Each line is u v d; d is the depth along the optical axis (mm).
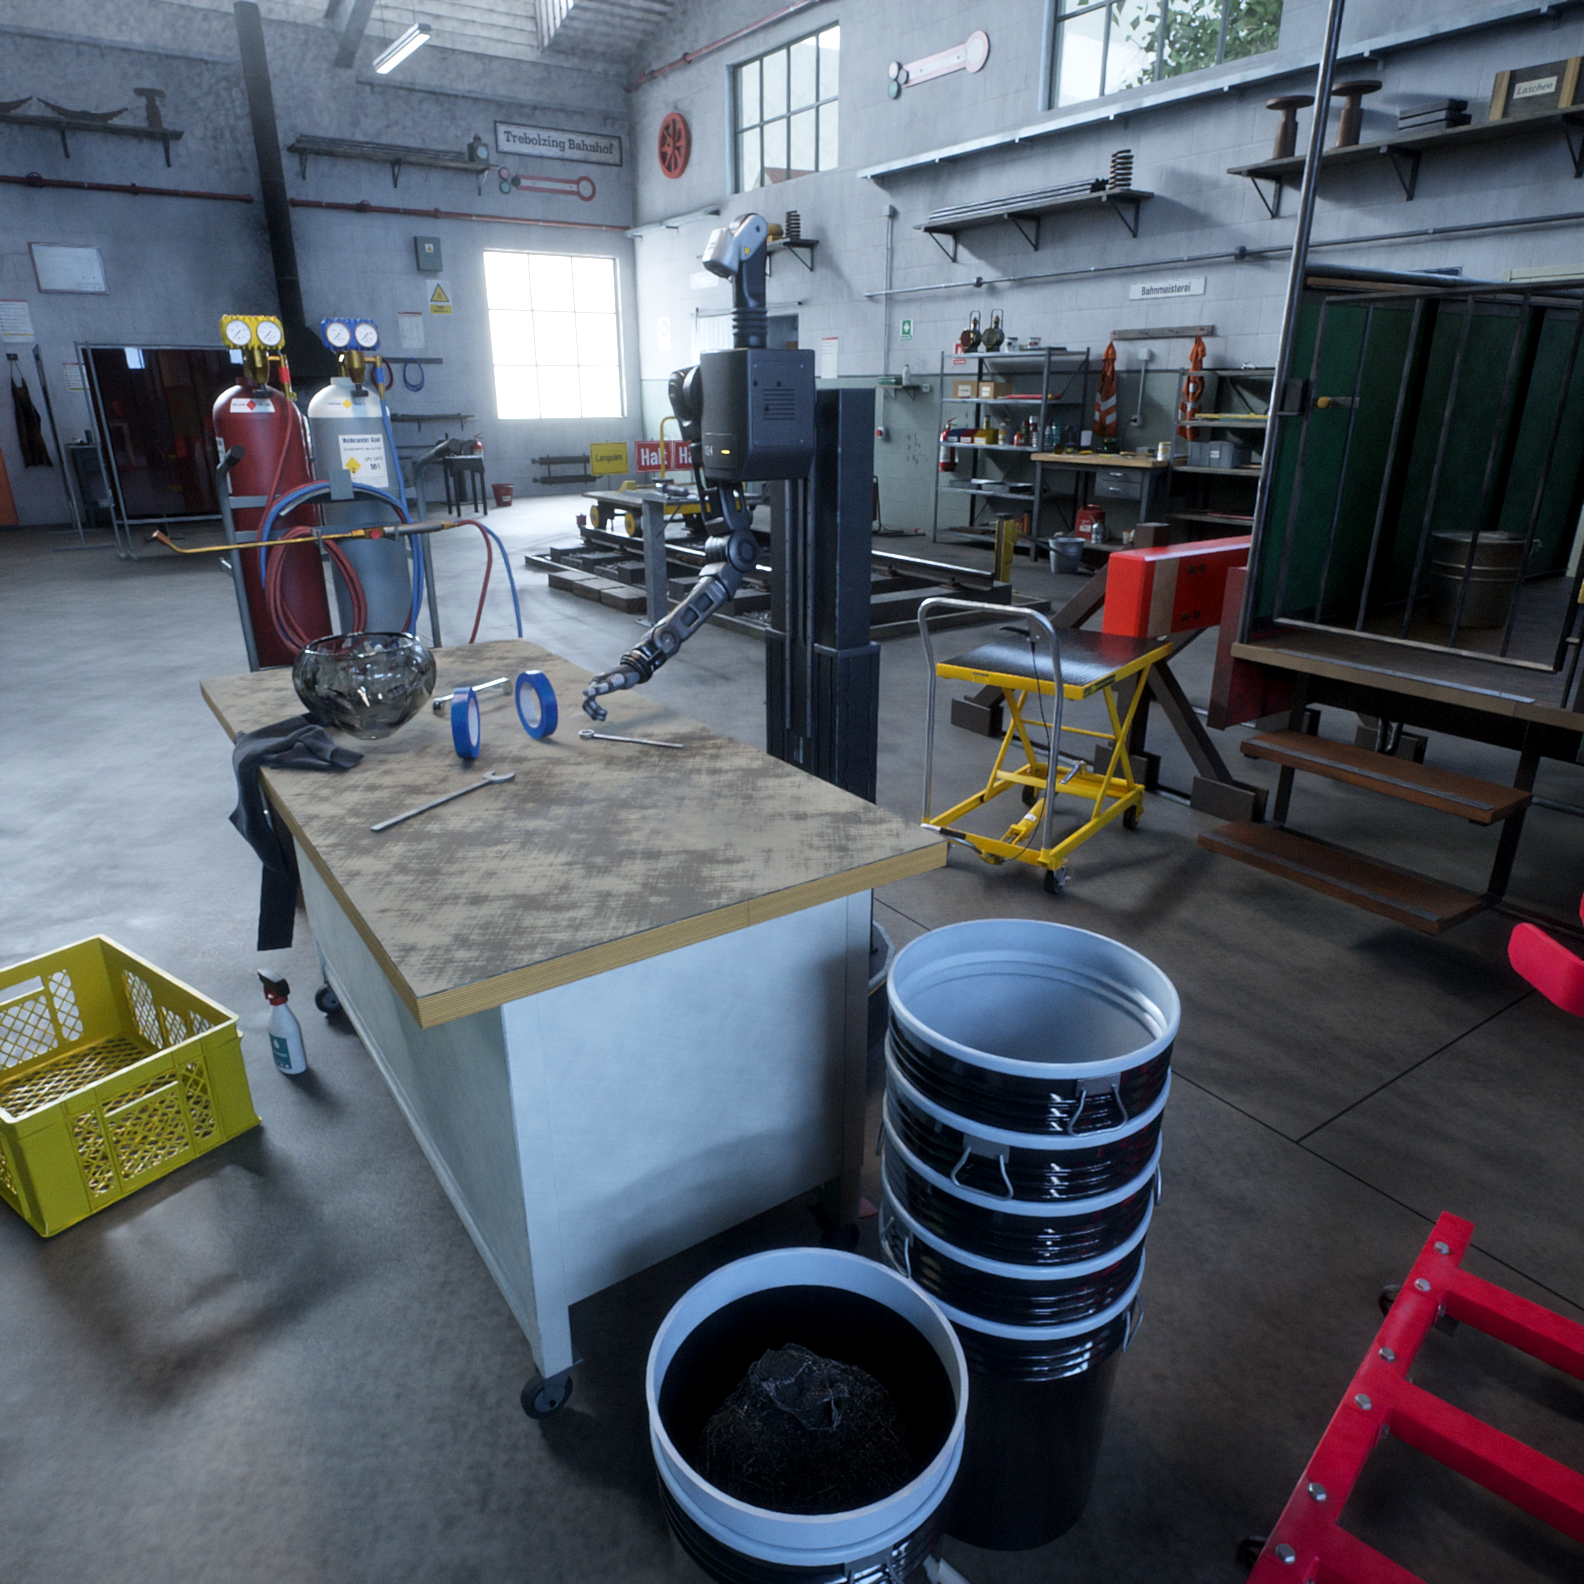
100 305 11891
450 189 13506
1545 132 6232
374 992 2004
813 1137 1677
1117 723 3367
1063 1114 1128
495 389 14511
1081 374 9236
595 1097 1415
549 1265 1451
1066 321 9254
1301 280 2724
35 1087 2319
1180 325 8379
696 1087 1510
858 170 10995
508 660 2483
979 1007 1443
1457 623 2581
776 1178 1657
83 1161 1933
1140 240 8517
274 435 3048
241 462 3044
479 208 13756
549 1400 1553
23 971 2326
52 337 11739
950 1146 1188
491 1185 1531
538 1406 1565
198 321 12436
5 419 11716
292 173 12532
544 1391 1563
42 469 12023
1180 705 3821
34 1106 2260
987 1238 1202
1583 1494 1323
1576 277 6249
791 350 1887
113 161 11599
